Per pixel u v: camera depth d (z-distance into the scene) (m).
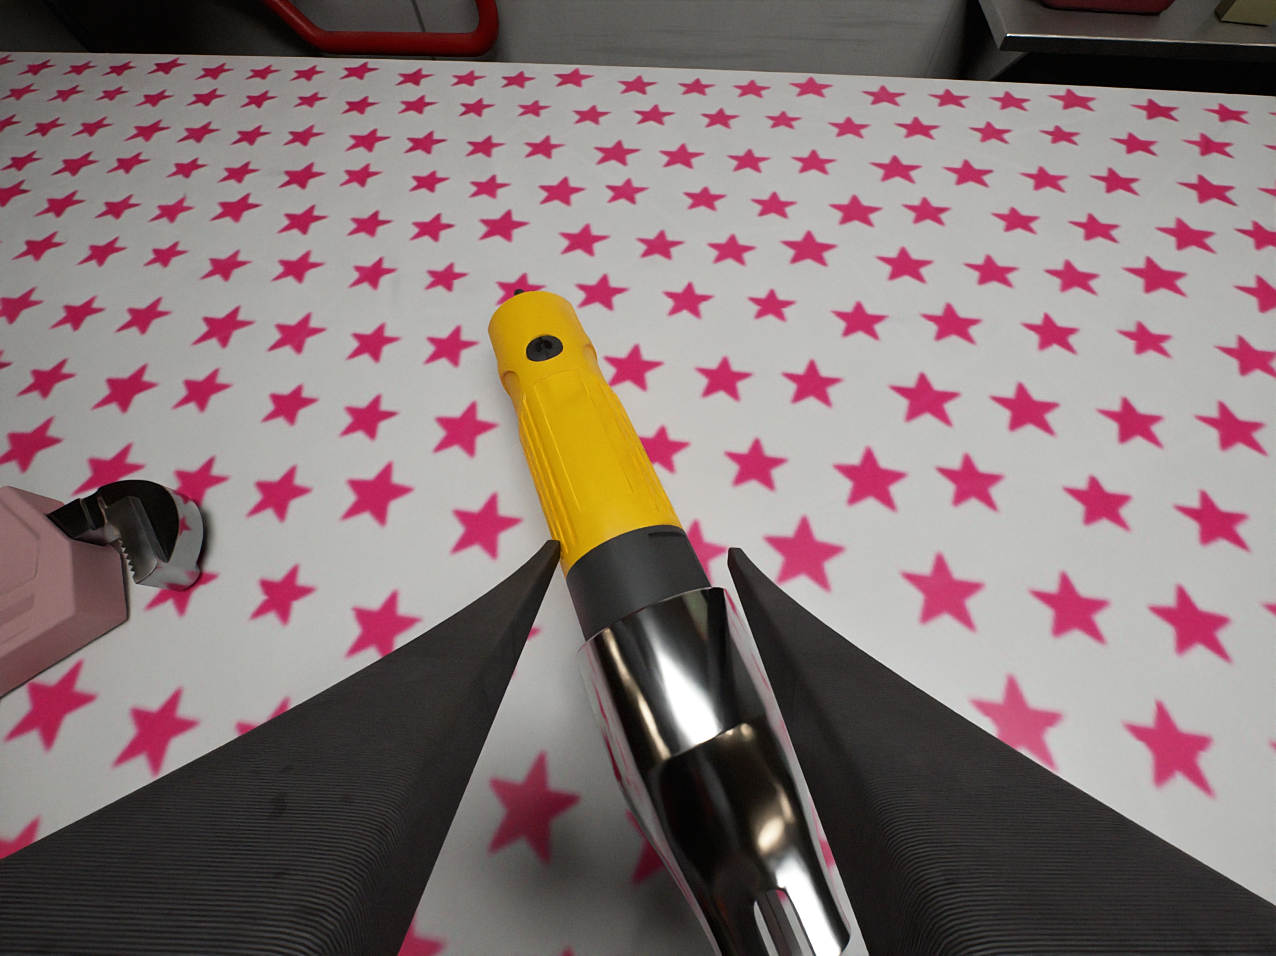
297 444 0.203
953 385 0.205
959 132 0.293
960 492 0.182
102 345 0.235
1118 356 0.210
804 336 0.221
